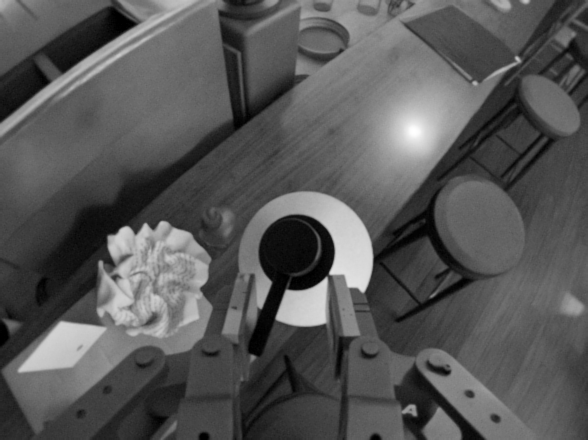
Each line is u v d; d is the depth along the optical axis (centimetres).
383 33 70.3
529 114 112.1
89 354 40.5
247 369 10.3
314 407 66.9
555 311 152.1
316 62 86.4
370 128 58.6
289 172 53.9
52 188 36.0
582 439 126.0
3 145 26.8
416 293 152.5
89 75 30.4
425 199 172.6
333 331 10.6
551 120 106.9
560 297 155.3
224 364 8.2
